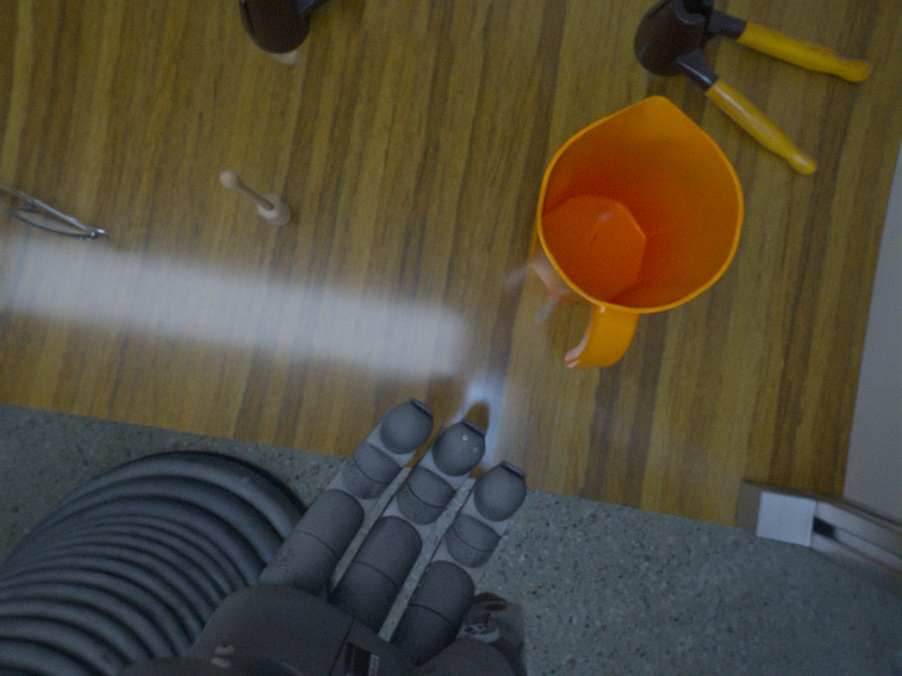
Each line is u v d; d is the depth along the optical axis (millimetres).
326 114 516
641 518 1314
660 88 517
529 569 1310
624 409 508
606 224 509
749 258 512
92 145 515
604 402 508
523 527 1313
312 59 518
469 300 511
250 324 510
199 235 513
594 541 1312
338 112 516
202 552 1033
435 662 243
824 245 512
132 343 510
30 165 515
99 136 516
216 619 248
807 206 514
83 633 790
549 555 1311
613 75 517
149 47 518
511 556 1311
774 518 469
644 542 1312
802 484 506
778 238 513
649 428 507
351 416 508
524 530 1313
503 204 514
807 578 1310
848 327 510
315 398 508
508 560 1311
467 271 512
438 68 518
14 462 1318
